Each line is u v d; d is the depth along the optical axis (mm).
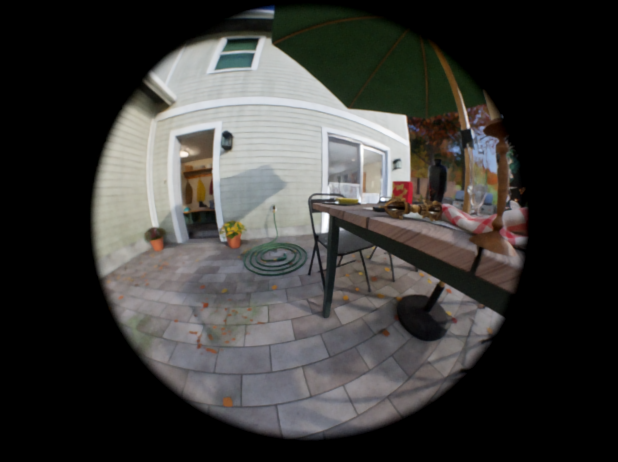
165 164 1159
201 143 1837
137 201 859
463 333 230
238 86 1223
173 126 1027
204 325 444
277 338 482
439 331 309
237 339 429
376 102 897
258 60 1110
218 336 411
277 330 533
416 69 381
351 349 411
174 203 1374
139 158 760
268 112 1548
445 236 91
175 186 1366
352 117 1971
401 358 292
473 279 68
